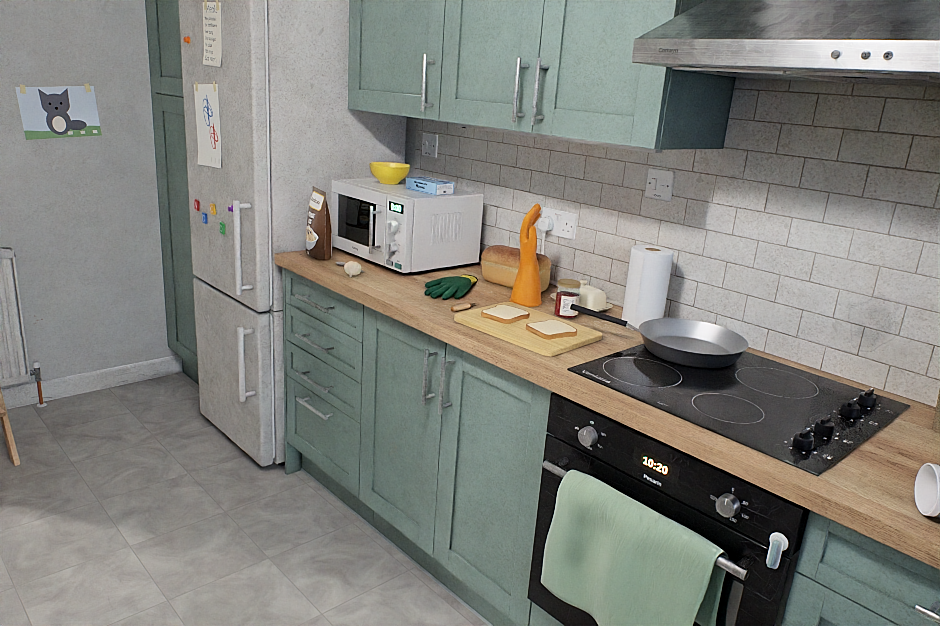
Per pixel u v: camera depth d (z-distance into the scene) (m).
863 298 1.701
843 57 1.222
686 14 1.498
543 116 1.914
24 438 2.964
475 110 2.106
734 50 1.359
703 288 2.008
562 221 2.335
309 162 2.573
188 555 2.333
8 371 3.100
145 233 3.408
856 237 1.691
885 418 1.529
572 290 2.170
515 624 2.034
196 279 2.995
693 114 1.757
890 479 1.287
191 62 2.676
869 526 1.169
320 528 2.522
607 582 1.504
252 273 2.583
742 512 1.346
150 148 3.318
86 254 3.256
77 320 3.308
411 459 2.187
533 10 1.886
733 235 1.917
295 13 2.385
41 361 3.251
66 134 3.066
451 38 2.131
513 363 1.730
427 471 2.121
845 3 1.293
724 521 1.377
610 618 1.517
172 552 2.342
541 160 2.371
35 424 3.082
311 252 2.507
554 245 2.389
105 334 3.411
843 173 1.689
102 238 3.283
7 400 3.187
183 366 3.695
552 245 2.396
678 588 1.397
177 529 2.459
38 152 3.017
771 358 1.861
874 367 1.708
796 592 1.315
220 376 2.961
